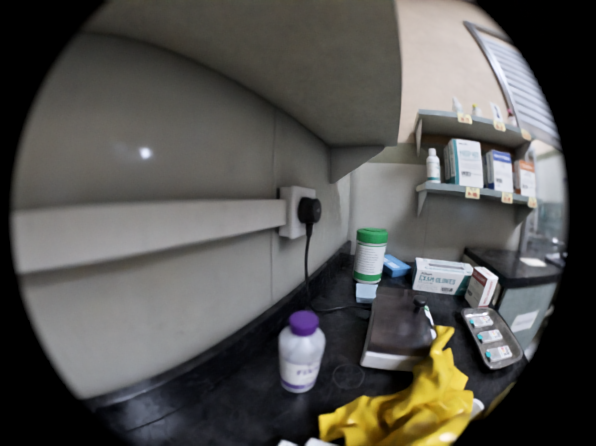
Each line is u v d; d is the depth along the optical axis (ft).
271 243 0.925
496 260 0.928
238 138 0.665
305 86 0.636
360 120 0.925
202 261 0.566
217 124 0.565
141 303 0.350
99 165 0.241
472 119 0.991
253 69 0.510
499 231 1.213
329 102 0.763
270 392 0.506
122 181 0.310
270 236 0.914
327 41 0.349
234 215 0.614
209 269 0.592
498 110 0.750
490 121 0.821
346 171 1.531
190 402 0.350
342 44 0.352
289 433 0.283
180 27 0.220
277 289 1.007
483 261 1.043
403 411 0.220
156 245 0.368
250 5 0.205
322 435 0.231
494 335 0.336
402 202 2.175
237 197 0.698
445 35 1.014
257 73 0.538
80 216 0.180
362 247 1.641
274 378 0.597
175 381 0.332
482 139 1.234
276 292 0.999
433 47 1.315
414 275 1.448
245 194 0.737
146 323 0.350
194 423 0.245
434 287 1.214
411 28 1.397
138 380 0.241
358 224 2.565
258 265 0.843
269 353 0.776
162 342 0.384
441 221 1.848
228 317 0.670
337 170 1.576
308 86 0.634
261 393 0.496
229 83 0.566
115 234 0.266
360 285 1.509
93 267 0.230
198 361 0.455
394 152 2.168
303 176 1.185
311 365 0.487
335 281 1.731
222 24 0.259
